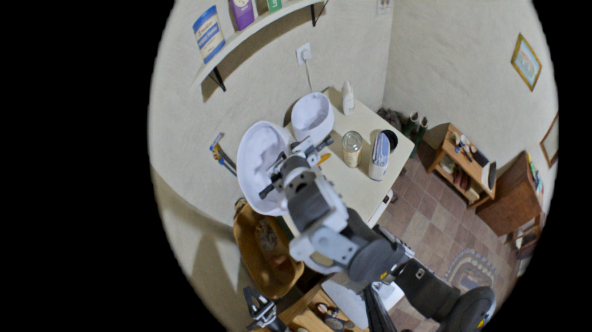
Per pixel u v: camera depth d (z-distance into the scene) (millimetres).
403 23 1057
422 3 810
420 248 976
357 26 847
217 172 441
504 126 658
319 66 782
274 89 608
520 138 493
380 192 499
